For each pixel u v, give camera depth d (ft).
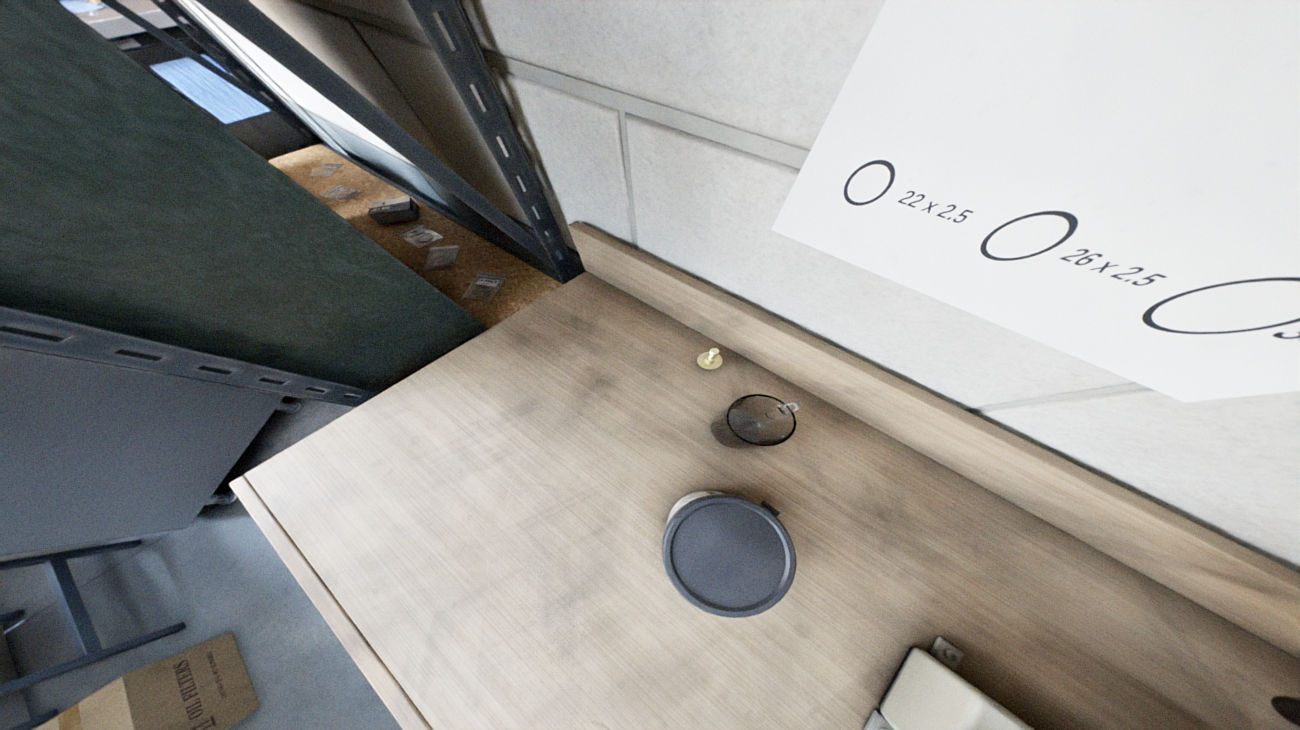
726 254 0.853
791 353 0.955
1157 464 0.619
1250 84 0.267
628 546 0.881
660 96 0.592
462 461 1.000
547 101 0.771
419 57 0.926
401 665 0.762
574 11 0.554
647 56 0.546
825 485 0.956
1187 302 0.400
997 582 0.834
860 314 0.749
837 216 0.576
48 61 0.464
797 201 0.598
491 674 0.753
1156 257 0.383
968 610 0.806
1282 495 0.531
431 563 0.865
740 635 0.785
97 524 2.701
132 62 0.506
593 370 1.158
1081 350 0.521
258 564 3.298
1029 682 0.739
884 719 0.700
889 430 0.993
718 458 0.998
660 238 0.972
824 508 0.925
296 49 0.541
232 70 1.978
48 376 2.426
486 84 0.749
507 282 1.721
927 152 0.427
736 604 0.607
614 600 0.821
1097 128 0.331
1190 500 0.643
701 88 0.537
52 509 2.493
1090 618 0.796
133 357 0.687
